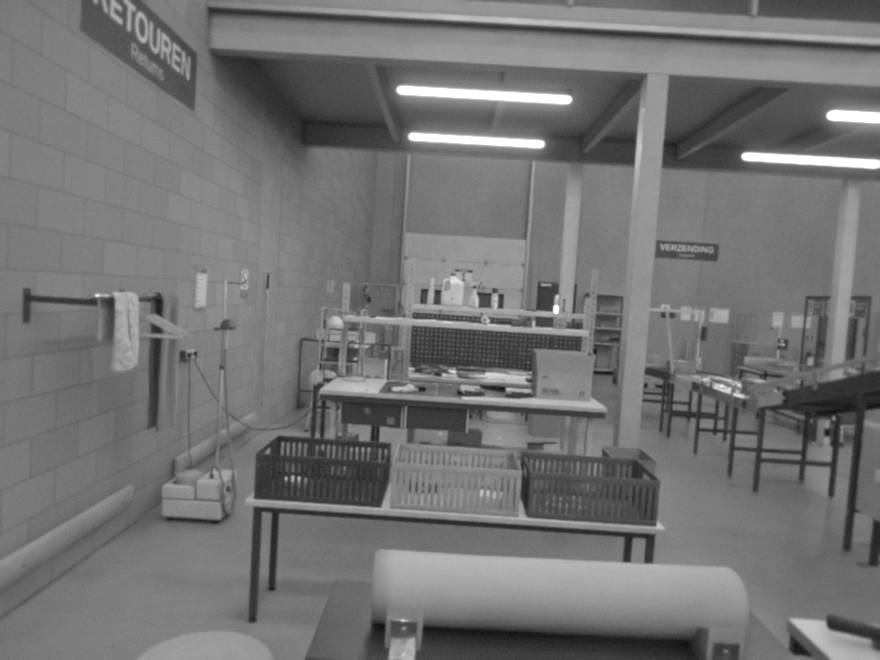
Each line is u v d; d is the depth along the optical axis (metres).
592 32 4.954
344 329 5.311
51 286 3.239
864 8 15.317
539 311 5.609
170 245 4.570
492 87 5.763
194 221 4.963
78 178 3.411
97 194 3.601
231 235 5.807
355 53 4.998
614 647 1.332
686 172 15.616
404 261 15.747
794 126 7.062
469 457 3.437
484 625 1.321
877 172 8.090
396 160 15.738
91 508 3.668
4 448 2.968
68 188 3.329
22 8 2.899
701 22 4.891
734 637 1.259
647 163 5.001
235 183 5.824
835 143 7.636
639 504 3.306
